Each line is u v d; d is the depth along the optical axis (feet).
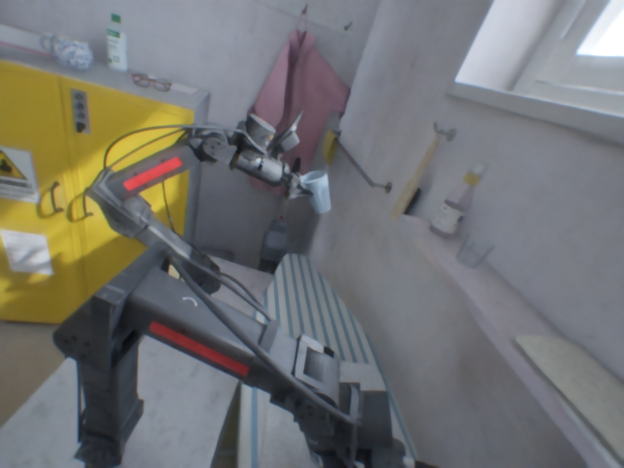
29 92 2.979
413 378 2.314
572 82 2.047
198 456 1.801
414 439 2.199
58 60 3.047
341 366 2.322
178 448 1.806
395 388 2.503
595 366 1.191
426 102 2.741
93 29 3.908
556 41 2.216
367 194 3.600
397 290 2.700
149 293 0.953
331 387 1.040
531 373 1.107
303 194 2.284
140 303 0.923
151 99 3.187
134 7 3.844
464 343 1.914
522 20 2.236
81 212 3.755
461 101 2.300
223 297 2.928
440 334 2.121
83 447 1.446
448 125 2.399
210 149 1.864
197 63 4.284
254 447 1.693
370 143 3.752
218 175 5.263
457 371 1.930
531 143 1.697
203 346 0.985
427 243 1.811
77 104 3.059
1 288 4.212
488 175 1.946
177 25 4.010
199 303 1.026
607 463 0.859
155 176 1.917
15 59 2.940
